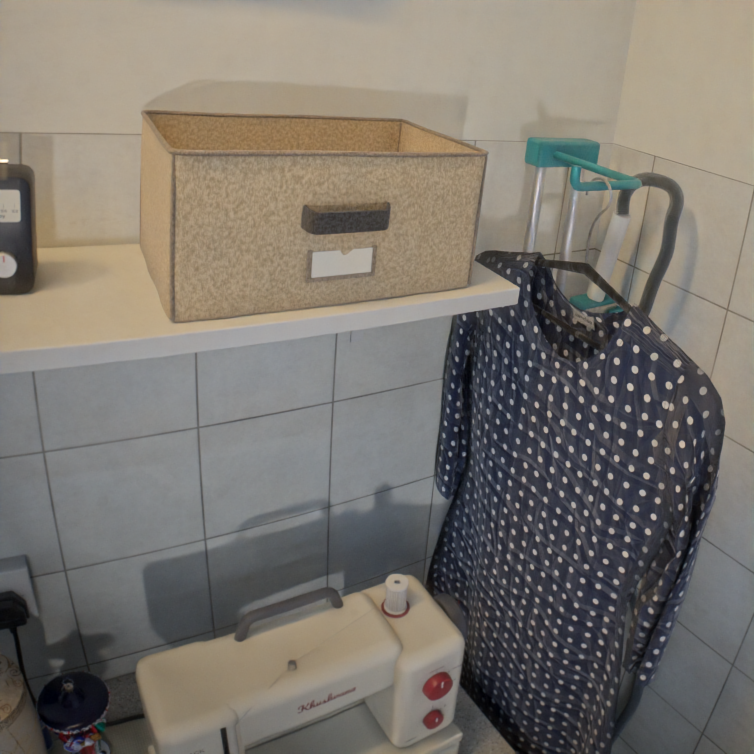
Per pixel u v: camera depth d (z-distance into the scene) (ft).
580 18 3.514
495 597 3.068
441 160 2.278
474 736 2.673
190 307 1.817
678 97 3.531
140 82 2.220
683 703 3.369
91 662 2.442
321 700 2.051
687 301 3.477
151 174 1.941
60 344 1.541
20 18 1.905
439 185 2.293
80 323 1.670
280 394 2.866
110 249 2.213
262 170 1.873
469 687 3.346
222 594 2.855
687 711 3.342
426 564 3.727
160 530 2.590
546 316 2.835
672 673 3.448
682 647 3.404
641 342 2.381
